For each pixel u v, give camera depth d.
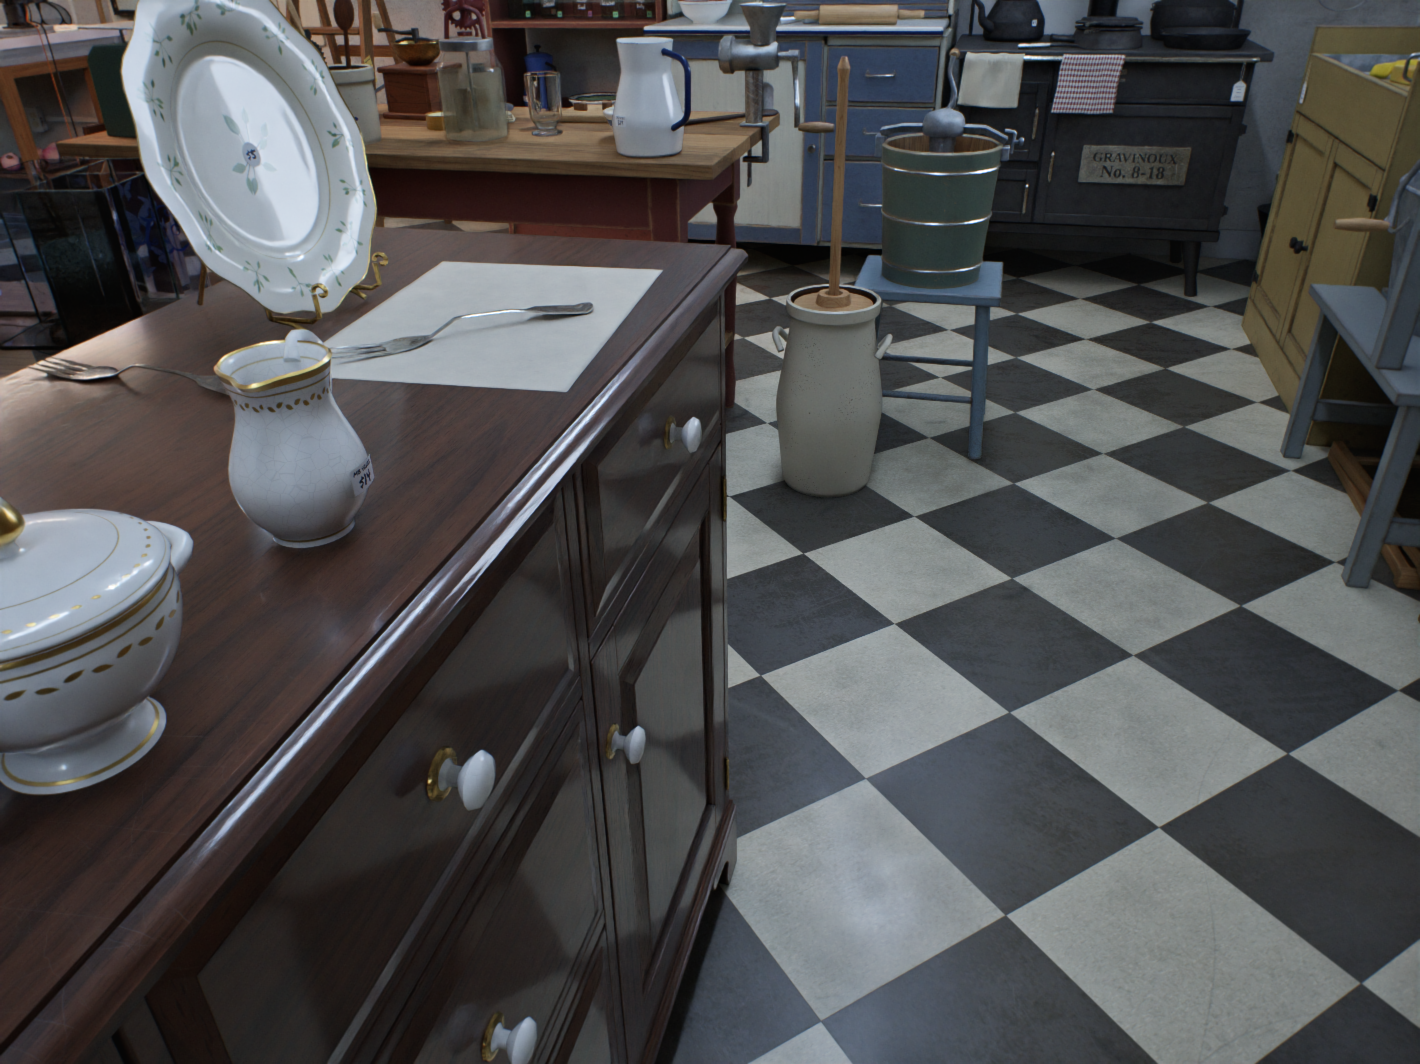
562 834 0.753
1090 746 1.681
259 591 0.504
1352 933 1.363
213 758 0.402
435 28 4.460
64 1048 0.307
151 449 0.647
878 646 1.924
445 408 0.695
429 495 0.588
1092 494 2.422
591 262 0.998
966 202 2.308
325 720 0.428
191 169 0.756
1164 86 3.361
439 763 0.545
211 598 0.499
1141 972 1.317
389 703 0.497
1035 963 1.331
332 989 0.472
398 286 0.940
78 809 0.379
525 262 1.002
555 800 0.730
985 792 1.595
